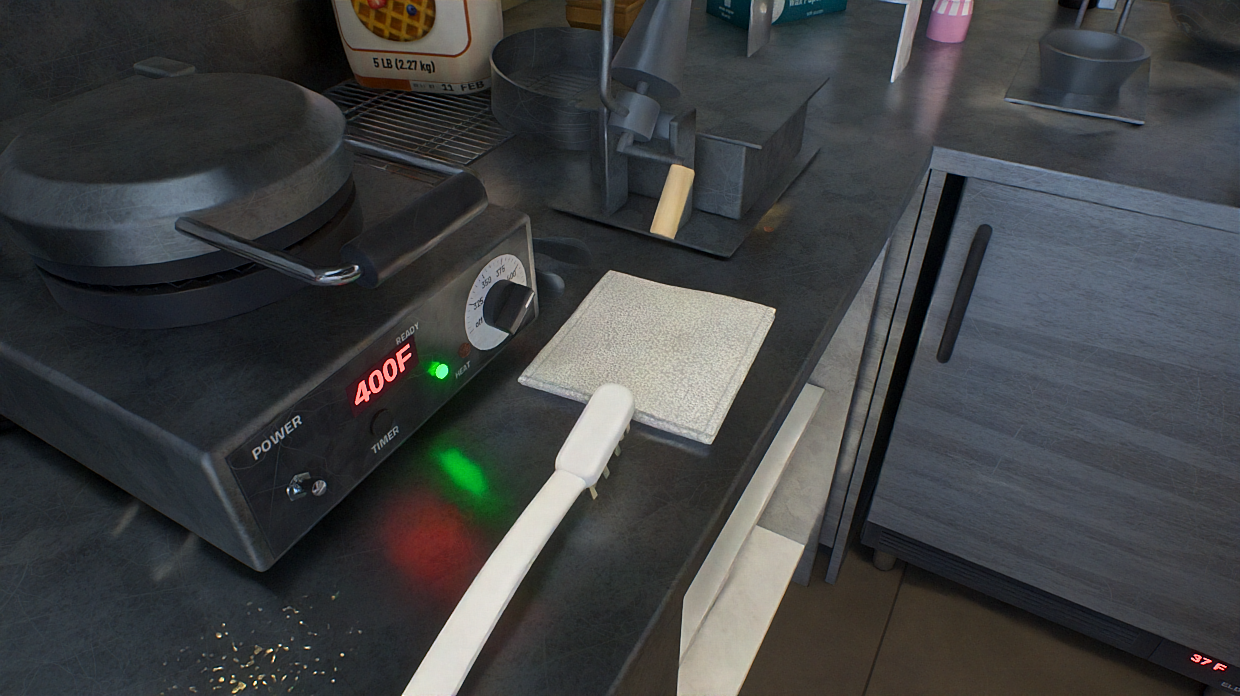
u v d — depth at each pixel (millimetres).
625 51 655
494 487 507
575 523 484
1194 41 1174
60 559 467
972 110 979
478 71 981
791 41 1193
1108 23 1246
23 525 487
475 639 397
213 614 437
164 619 435
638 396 556
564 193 807
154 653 419
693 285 685
